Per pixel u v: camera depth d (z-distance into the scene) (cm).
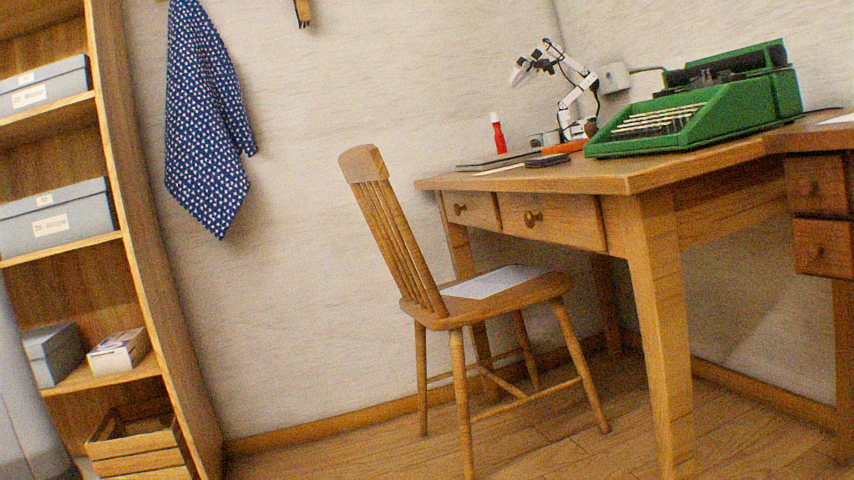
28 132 150.4
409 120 198.5
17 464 41.0
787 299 128.5
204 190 169.3
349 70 193.7
